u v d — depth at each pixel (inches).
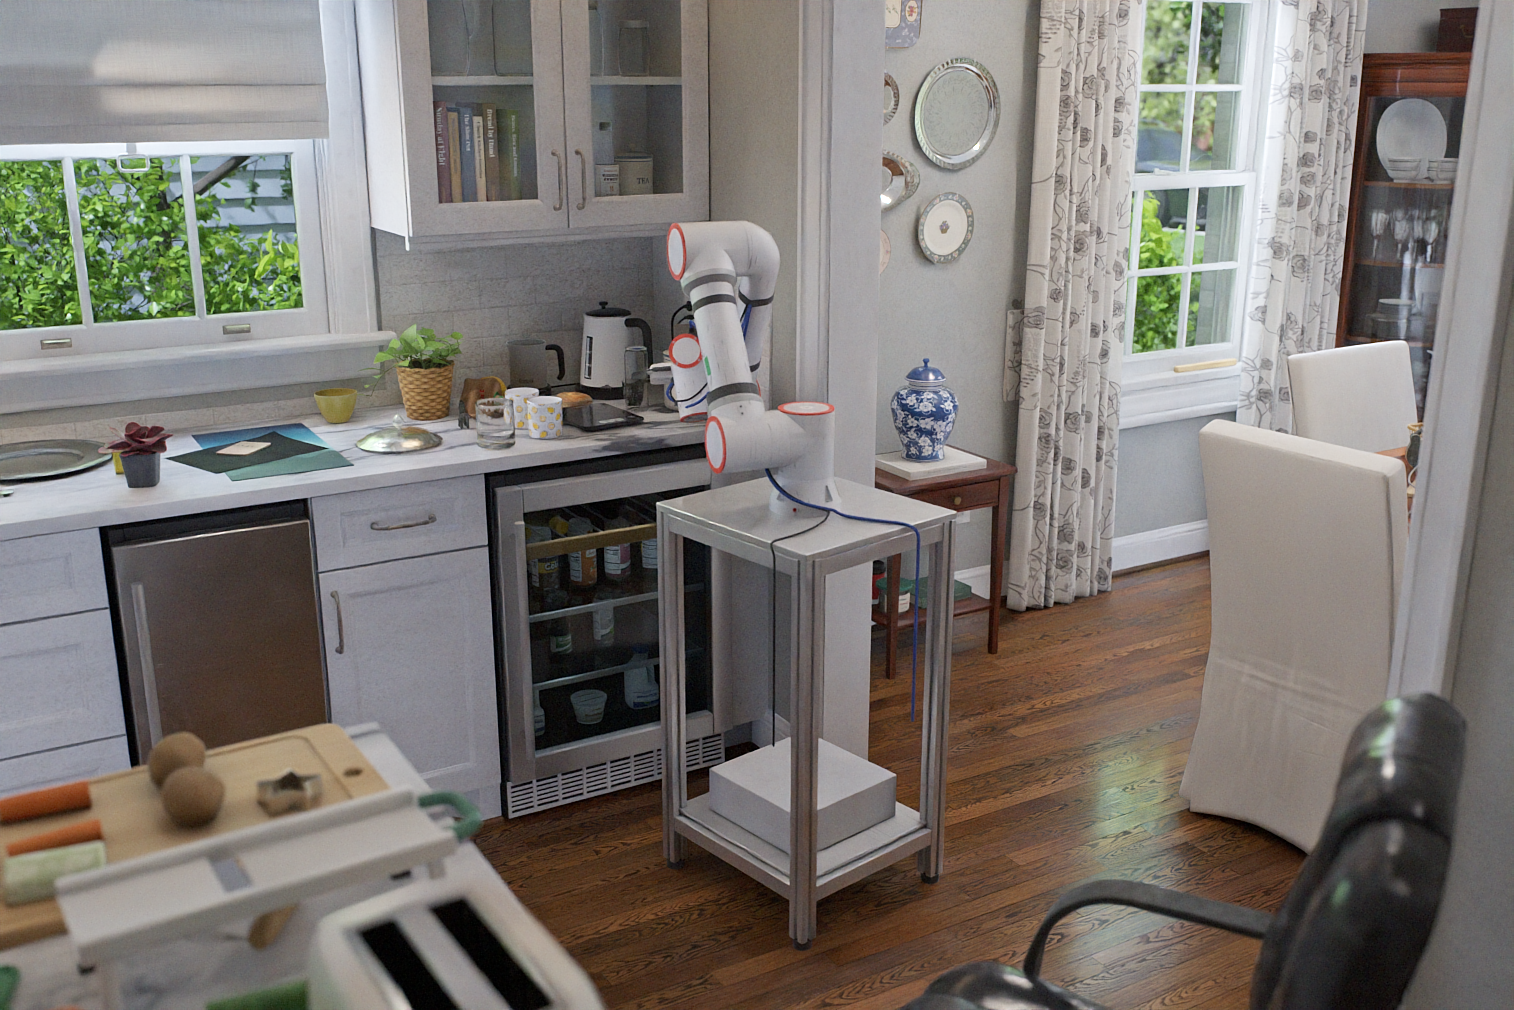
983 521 190.18
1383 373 163.86
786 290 133.95
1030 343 180.40
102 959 48.74
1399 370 165.39
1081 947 117.01
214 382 135.70
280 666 119.49
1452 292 75.59
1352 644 122.15
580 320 153.53
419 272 143.44
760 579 144.18
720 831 123.23
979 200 176.97
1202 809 137.13
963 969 77.60
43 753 113.12
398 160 129.28
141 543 111.68
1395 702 60.21
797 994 110.99
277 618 118.37
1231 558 129.72
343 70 134.77
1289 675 128.58
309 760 67.86
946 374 180.99
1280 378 205.95
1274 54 191.00
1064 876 127.41
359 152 137.13
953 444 184.35
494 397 139.83
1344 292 211.05
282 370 138.59
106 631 113.27
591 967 114.35
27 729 112.05
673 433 133.66
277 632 118.66
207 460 123.89
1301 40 190.94
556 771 135.58
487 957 43.42
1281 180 196.39
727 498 120.91
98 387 130.64
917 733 155.19
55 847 59.18
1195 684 167.77
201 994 51.83
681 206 142.27
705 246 116.44
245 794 64.64
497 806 136.05
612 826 135.89
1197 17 192.87
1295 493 120.54
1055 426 184.95
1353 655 122.46
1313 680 126.62
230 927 55.92
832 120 123.61
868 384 132.36
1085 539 192.40
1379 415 163.28
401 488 122.72
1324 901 50.81
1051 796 141.59
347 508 120.74
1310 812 128.58
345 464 122.60
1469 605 78.08
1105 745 152.42
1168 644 179.61
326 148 135.96
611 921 120.58
